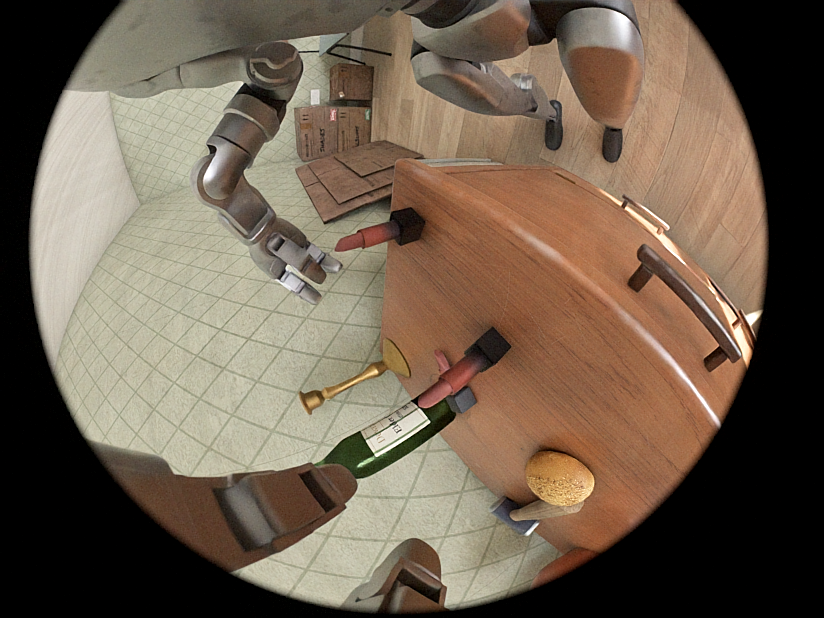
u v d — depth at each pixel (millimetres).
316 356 455
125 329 283
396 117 1364
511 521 106
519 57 548
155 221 782
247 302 537
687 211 230
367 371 327
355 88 1405
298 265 231
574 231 140
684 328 51
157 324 365
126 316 317
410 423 204
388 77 1270
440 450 301
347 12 85
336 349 480
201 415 243
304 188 1208
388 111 1417
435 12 103
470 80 236
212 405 275
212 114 1058
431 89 276
